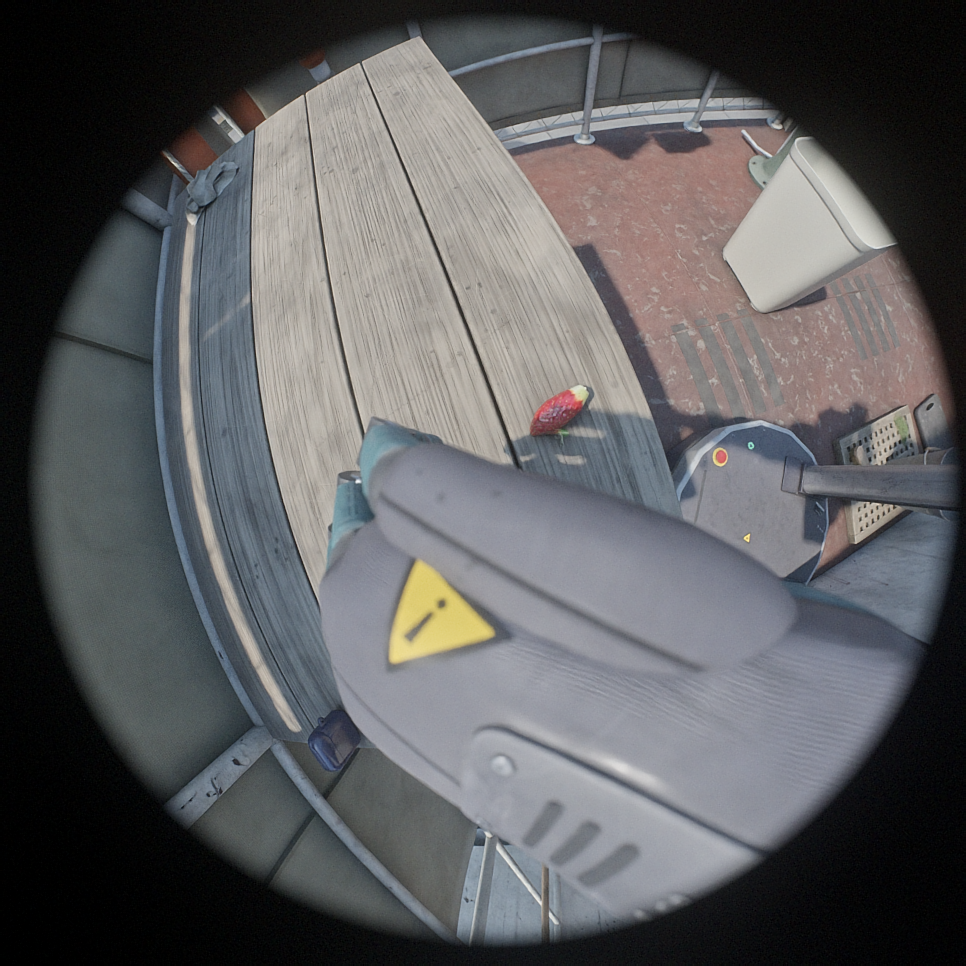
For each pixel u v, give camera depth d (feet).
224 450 0.811
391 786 1.488
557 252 0.656
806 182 1.290
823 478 1.768
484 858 1.710
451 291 0.699
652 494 0.650
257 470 0.789
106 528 0.667
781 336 2.735
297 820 0.829
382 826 1.203
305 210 0.754
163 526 0.933
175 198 0.960
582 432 0.667
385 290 0.717
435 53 1.559
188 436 0.844
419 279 0.704
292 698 0.816
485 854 1.750
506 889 2.632
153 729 0.558
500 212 0.670
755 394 2.837
